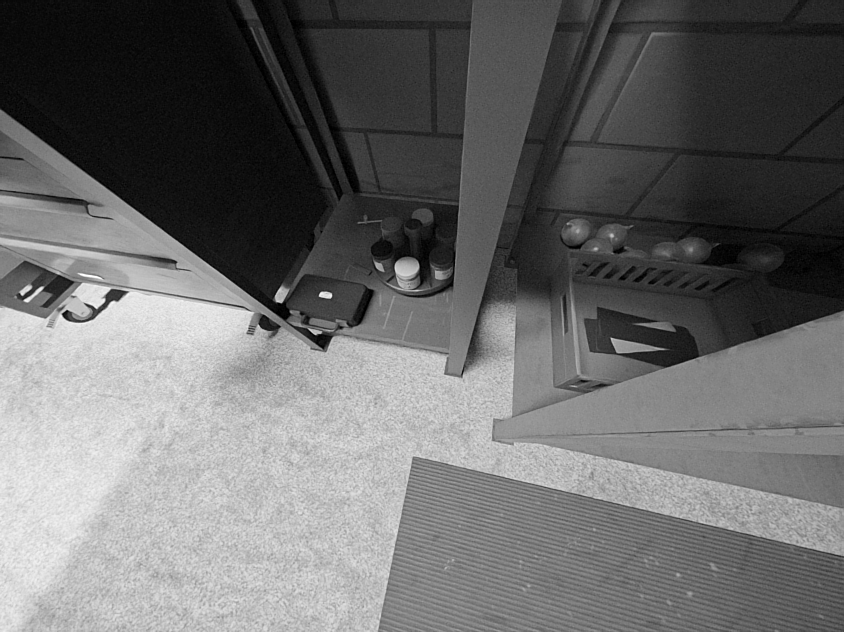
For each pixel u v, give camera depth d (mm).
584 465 620
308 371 764
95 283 751
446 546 552
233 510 602
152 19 389
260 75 579
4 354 830
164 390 751
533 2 109
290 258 766
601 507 575
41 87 303
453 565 536
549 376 556
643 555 533
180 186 459
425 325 585
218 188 525
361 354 784
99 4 337
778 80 460
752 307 532
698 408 132
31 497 630
